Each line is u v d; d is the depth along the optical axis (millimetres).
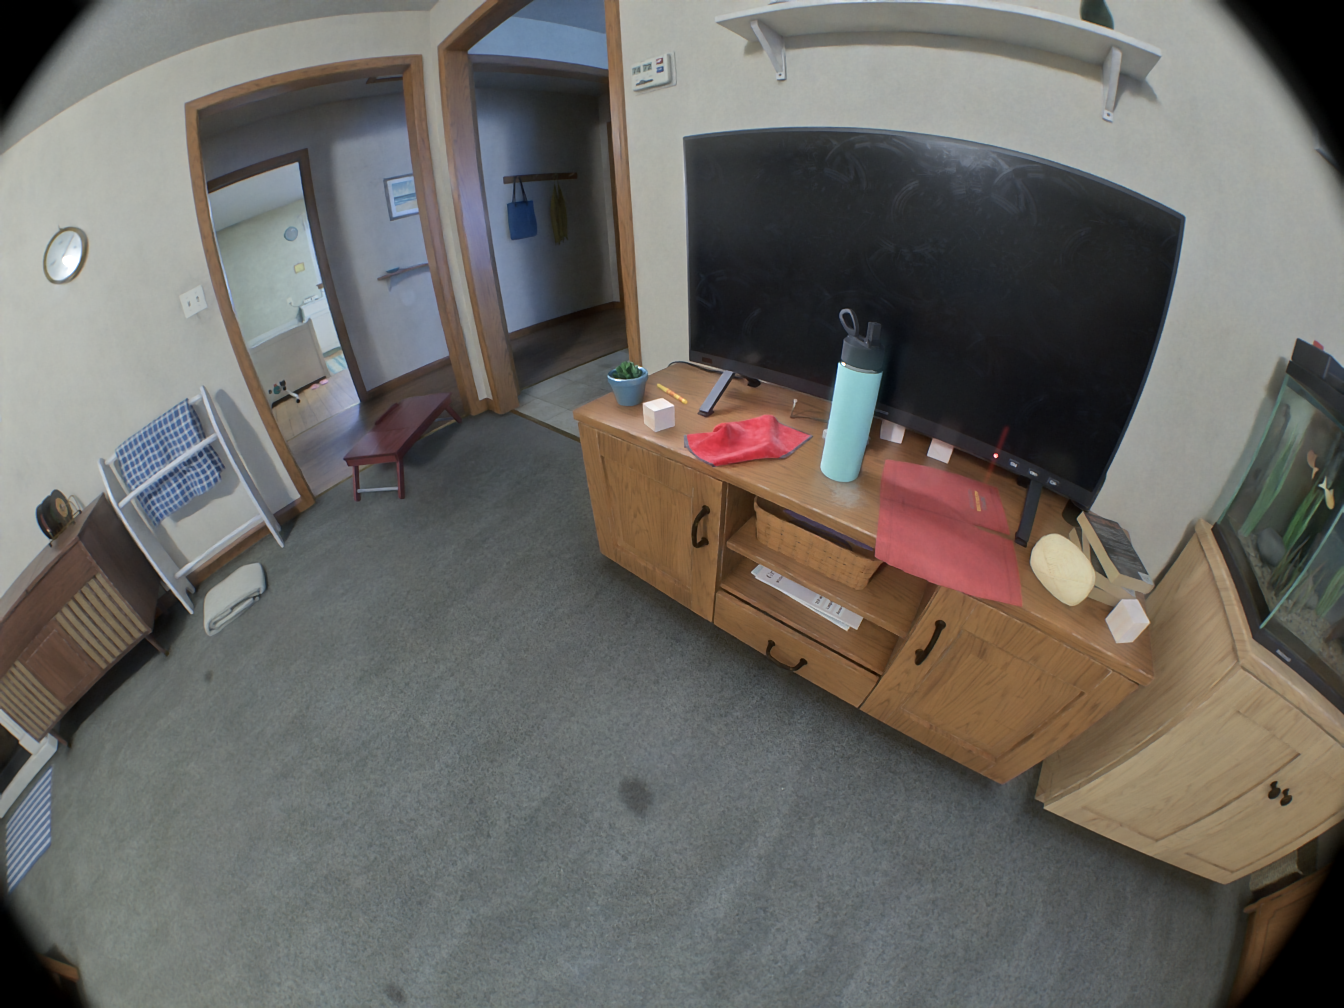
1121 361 379
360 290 2426
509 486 1759
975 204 434
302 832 630
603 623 1196
